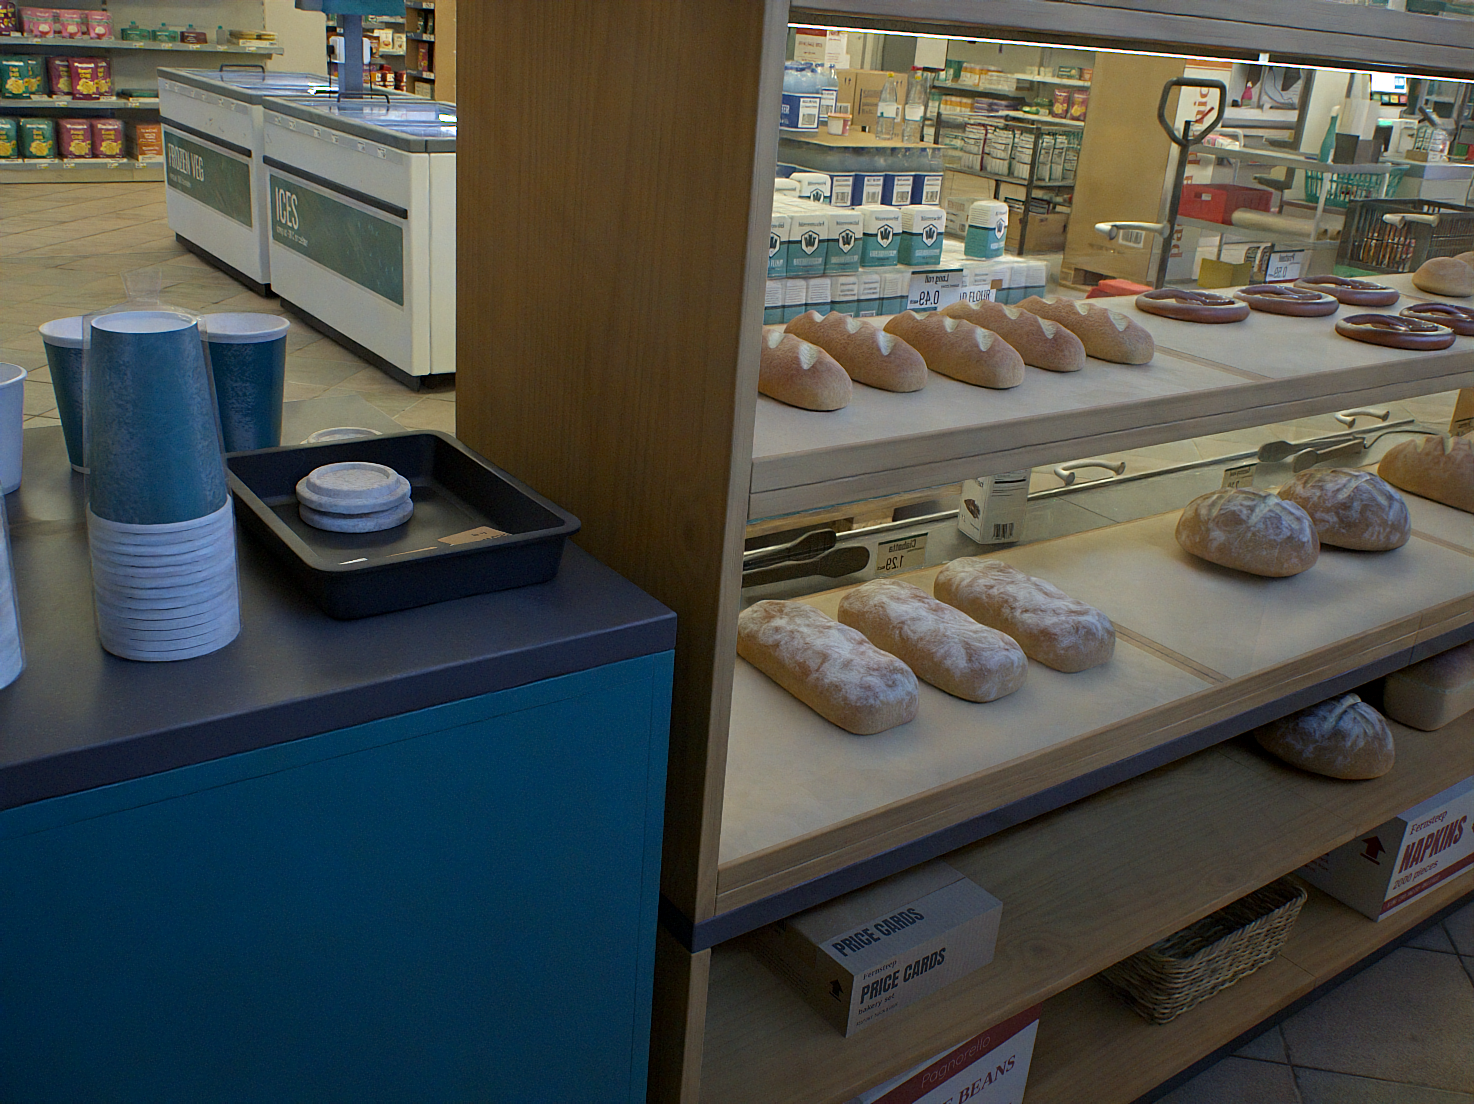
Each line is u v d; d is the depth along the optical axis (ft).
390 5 17.859
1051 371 4.480
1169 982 5.672
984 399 4.073
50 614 2.860
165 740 2.477
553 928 3.221
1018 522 6.297
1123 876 5.419
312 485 3.390
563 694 2.993
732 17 2.781
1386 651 5.419
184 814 2.551
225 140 19.156
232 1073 2.818
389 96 19.240
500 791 2.983
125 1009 2.617
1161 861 5.538
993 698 4.652
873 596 5.021
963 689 4.630
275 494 3.527
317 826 2.734
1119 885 5.359
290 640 2.835
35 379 14.779
